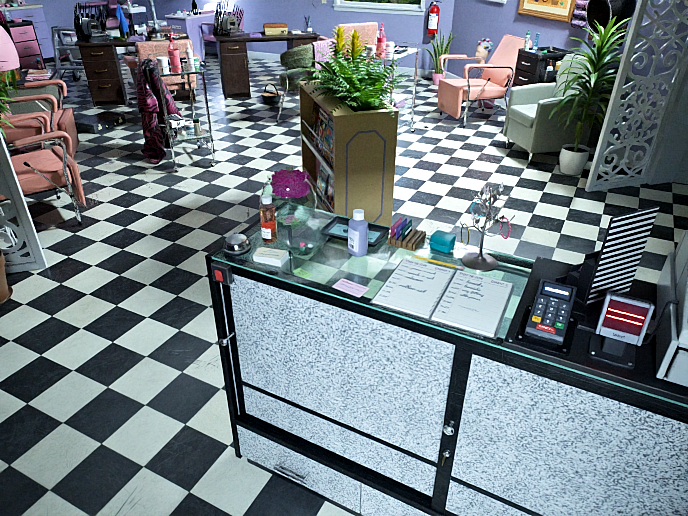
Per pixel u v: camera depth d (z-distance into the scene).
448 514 1.578
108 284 3.140
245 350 1.723
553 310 1.163
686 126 4.243
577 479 1.280
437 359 1.342
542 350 1.161
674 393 1.053
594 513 1.305
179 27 8.456
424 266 1.479
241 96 7.005
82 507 1.902
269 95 6.680
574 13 5.198
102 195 4.252
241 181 4.517
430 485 1.591
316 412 1.692
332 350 1.519
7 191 3.014
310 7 8.497
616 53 4.885
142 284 3.140
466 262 1.506
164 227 3.775
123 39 6.302
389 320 1.320
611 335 1.112
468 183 4.489
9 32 6.720
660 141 4.291
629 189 4.377
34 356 2.593
